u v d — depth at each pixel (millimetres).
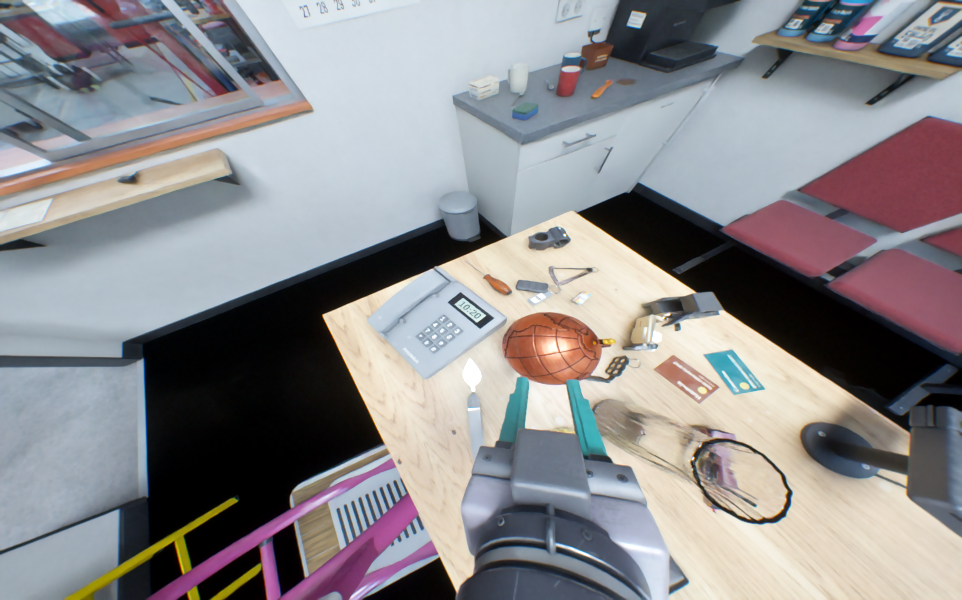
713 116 1260
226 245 1193
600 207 1822
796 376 380
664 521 308
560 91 960
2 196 728
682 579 281
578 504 91
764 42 909
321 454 1146
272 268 1458
